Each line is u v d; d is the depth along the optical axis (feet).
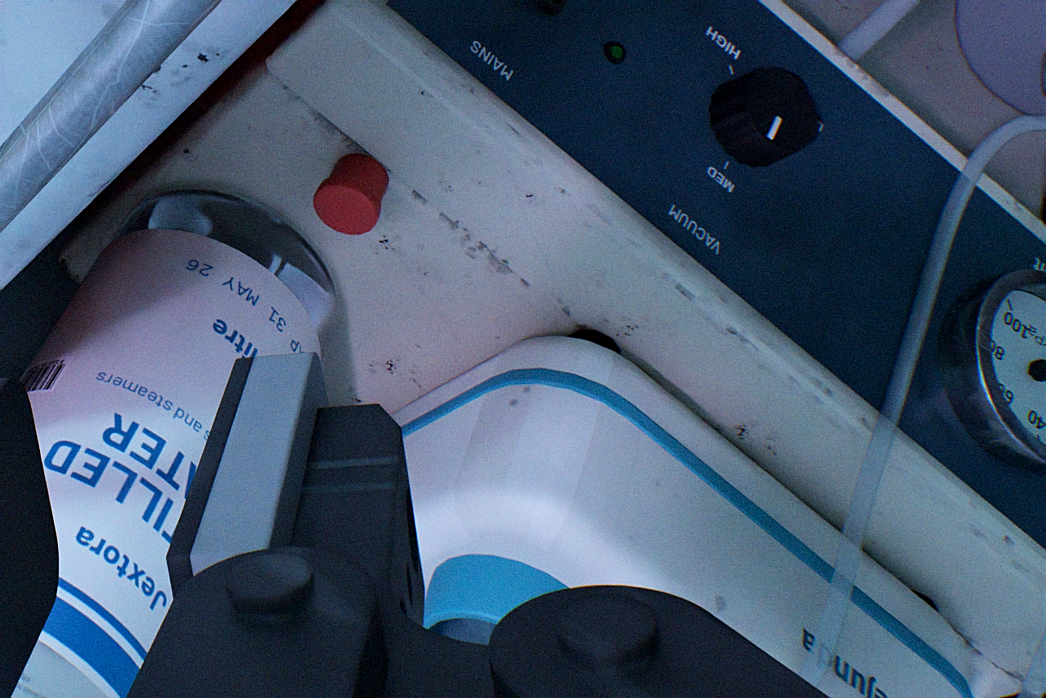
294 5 1.672
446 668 0.284
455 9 1.518
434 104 1.511
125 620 1.361
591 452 1.460
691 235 1.530
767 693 0.234
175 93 0.920
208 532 0.325
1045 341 1.611
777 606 1.470
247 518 0.328
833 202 1.606
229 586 0.285
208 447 0.367
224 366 1.547
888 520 1.595
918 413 1.558
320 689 0.256
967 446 1.566
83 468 1.432
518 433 1.482
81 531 1.387
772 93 1.555
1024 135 2.271
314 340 1.664
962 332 1.562
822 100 1.645
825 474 1.593
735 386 1.571
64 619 1.331
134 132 0.958
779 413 1.567
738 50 1.626
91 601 1.351
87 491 1.415
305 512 0.354
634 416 1.502
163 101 0.929
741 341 1.531
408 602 0.351
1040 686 1.650
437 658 0.287
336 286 1.744
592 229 1.523
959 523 1.555
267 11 0.852
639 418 1.504
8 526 0.422
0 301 2.078
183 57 0.893
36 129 0.780
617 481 1.452
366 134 1.576
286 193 1.684
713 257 1.531
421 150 1.557
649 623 0.249
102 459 1.441
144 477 1.440
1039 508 1.573
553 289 1.598
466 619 1.553
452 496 1.481
